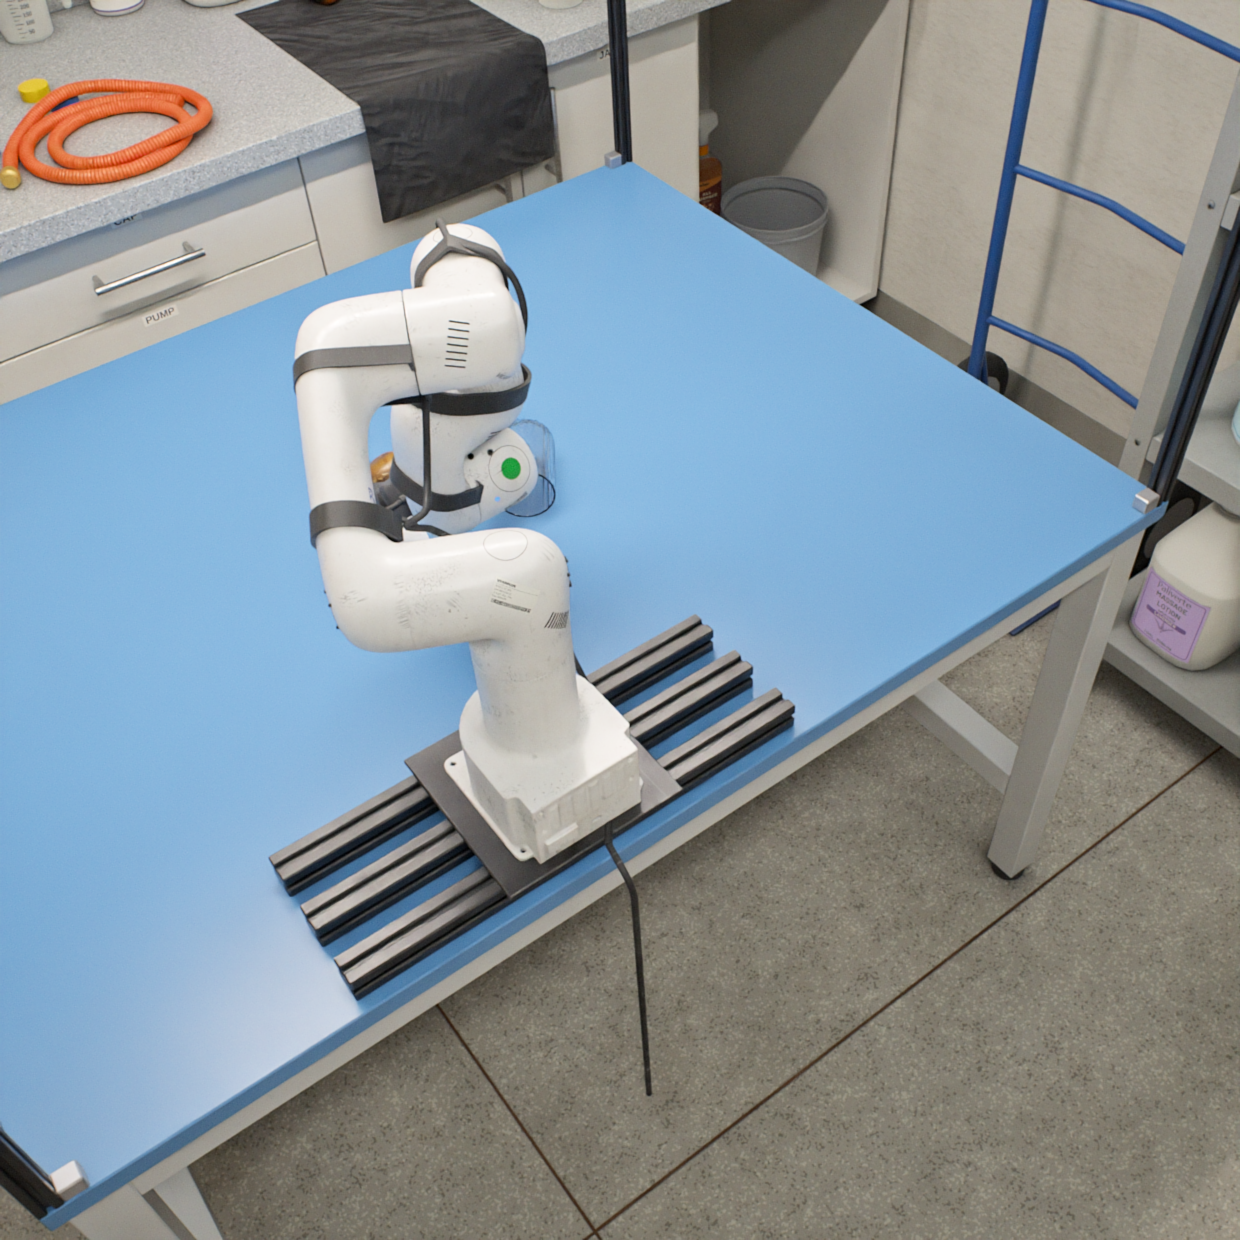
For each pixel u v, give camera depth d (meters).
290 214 1.854
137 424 1.583
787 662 1.279
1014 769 1.785
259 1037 1.038
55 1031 1.049
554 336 1.668
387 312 0.977
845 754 2.115
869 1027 1.798
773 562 1.374
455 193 1.943
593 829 1.111
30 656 1.330
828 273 2.850
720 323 1.672
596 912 1.939
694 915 1.928
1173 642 1.987
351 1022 1.044
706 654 1.291
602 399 1.576
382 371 0.980
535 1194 1.666
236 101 1.804
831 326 1.657
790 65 2.671
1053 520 1.399
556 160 2.029
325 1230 1.648
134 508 1.478
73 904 1.128
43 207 1.628
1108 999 1.811
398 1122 1.737
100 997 1.067
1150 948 1.860
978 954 1.865
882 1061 1.765
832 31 2.529
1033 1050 1.766
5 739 1.257
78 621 1.360
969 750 1.854
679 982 1.856
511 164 1.973
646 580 1.364
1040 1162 1.666
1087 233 2.307
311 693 1.279
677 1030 1.808
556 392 1.589
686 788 1.171
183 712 1.270
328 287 1.769
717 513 1.429
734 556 1.383
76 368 1.797
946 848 1.987
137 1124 0.994
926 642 1.289
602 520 1.430
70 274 1.715
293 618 1.350
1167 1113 1.701
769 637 1.303
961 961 1.859
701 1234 1.625
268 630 1.340
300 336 0.985
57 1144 0.986
